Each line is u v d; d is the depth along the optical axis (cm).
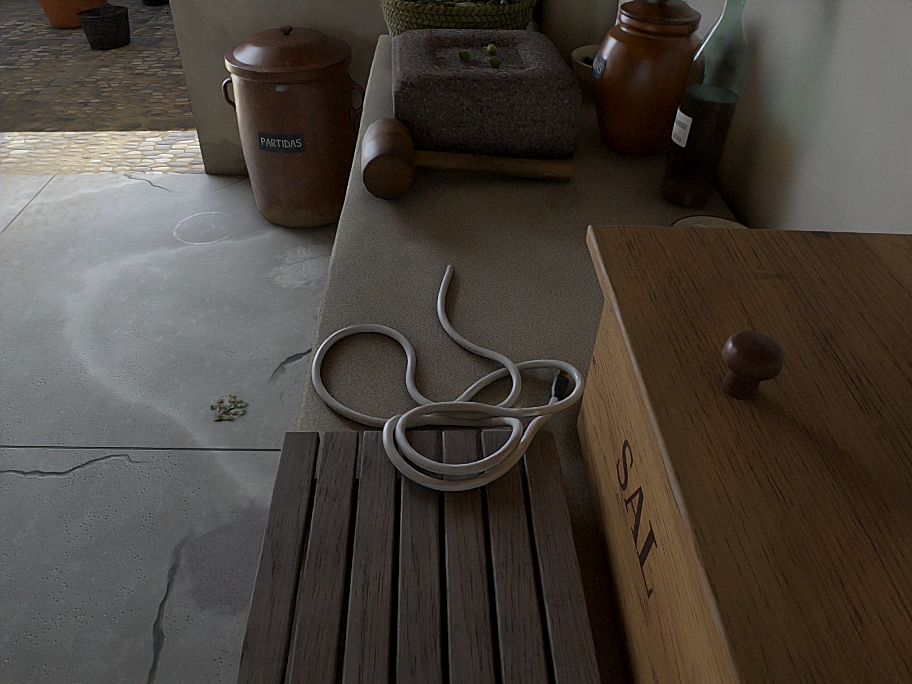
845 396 33.6
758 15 85.7
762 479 29.4
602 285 41.9
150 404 167.5
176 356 181.6
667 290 40.3
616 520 45.6
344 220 85.1
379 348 66.4
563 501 48.6
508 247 81.3
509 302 72.8
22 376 173.6
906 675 22.6
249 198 250.0
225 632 123.2
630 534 42.3
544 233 84.1
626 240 44.6
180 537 138.5
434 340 67.6
